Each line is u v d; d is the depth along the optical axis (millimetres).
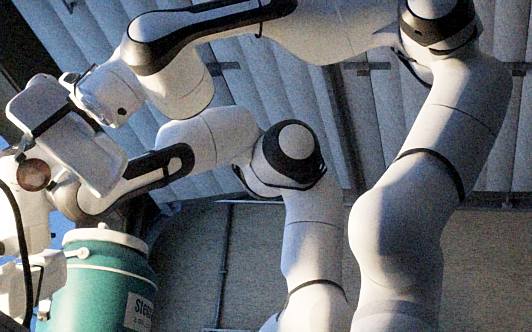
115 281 2111
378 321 1355
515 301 4837
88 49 3692
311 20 1543
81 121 1608
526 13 3361
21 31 3811
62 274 1946
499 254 4935
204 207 5275
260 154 1961
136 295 2132
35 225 1818
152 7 3490
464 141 1424
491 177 4597
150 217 5303
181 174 1876
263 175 1979
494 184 4666
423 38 1462
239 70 3893
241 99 4112
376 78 3855
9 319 1073
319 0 1557
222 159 1963
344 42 1558
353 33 1551
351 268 5028
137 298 2133
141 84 1626
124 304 2108
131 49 1528
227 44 3722
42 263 1880
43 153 1832
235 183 4854
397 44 1570
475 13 1530
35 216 1819
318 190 1972
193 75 1575
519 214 4994
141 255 2232
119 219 4998
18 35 3787
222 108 1983
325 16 1546
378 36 1559
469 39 1454
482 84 1448
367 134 4303
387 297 1425
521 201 4808
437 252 1406
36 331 2129
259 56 3782
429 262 1387
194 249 5197
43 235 1832
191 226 5247
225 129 1950
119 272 2119
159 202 4978
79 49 3690
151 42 1515
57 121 1609
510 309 4827
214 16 1532
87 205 1764
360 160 4551
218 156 1952
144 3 3465
